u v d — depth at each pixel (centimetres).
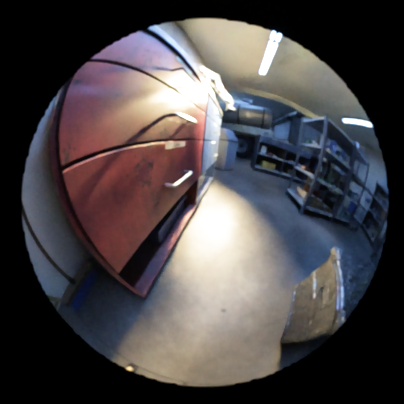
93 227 12.8
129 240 23.1
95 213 13.2
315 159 233.6
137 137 18.9
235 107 366.5
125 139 16.1
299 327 12.9
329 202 112.3
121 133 14.6
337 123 99.2
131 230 23.6
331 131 60.1
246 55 59.4
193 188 85.3
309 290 26.1
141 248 51.8
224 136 191.6
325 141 60.2
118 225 19.2
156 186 31.5
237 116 390.1
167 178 36.8
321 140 191.1
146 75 11.2
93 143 9.8
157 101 19.3
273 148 270.1
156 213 34.4
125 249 21.6
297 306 25.9
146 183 26.7
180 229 68.2
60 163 5.1
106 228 16.0
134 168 21.1
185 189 56.5
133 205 23.4
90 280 27.8
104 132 11.0
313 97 87.3
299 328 12.3
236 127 405.5
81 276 23.0
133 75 8.6
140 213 26.4
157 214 35.1
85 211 11.1
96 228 13.5
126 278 35.6
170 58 11.9
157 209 34.6
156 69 11.9
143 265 43.9
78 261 31.1
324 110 100.5
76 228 9.9
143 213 27.7
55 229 18.1
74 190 8.6
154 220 33.8
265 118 341.1
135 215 24.6
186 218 77.7
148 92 15.1
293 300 32.4
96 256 14.0
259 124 383.1
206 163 90.4
